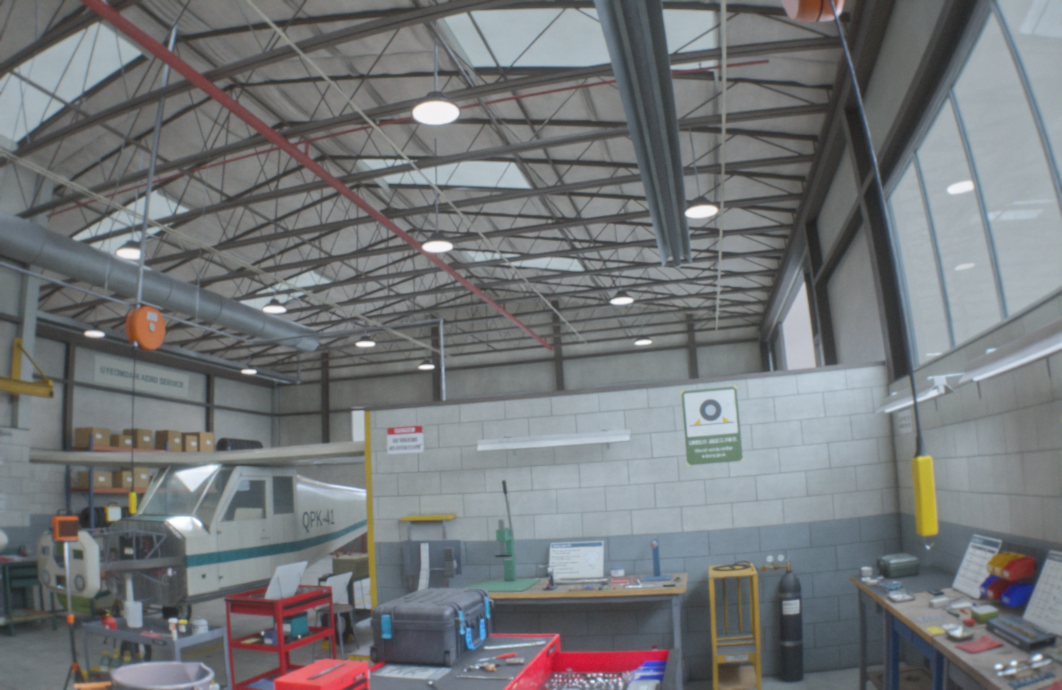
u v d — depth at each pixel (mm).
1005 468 3014
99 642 6635
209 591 6208
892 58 4399
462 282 11003
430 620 2556
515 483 5952
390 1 6045
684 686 5164
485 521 5961
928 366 4219
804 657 5099
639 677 2598
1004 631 2250
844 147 6334
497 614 5794
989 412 3213
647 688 2370
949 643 2399
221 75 5160
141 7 6160
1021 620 2305
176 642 3366
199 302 9827
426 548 5838
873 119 5201
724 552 5419
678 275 13767
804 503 5322
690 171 7597
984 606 2668
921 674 3878
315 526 8366
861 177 5521
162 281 9052
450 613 2573
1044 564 2509
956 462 3765
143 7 6190
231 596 5025
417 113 5144
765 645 5199
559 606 5677
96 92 7250
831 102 6029
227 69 5090
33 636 6437
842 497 5250
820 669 5046
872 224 5437
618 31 4436
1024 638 2062
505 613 5779
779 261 11969
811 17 1580
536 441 5627
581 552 5625
